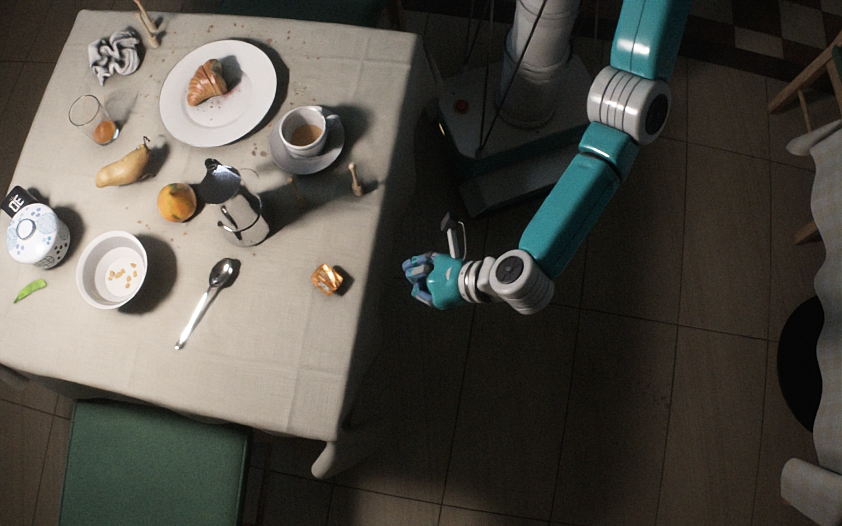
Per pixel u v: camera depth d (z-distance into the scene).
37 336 1.138
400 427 1.816
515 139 1.764
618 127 0.833
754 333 1.849
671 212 1.954
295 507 1.767
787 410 1.786
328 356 1.113
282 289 1.146
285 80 1.256
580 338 1.865
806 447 1.754
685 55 2.100
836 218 1.288
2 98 2.155
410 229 1.963
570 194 0.841
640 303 1.884
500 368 1.850
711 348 1.843
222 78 1.207
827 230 1.325
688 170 1.989
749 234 1.929
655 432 1.788
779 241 1.921
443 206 1.978
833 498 1.108
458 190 1.990
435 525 1.745
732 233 1.931
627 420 1.800
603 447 1.783
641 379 1.828
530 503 1.751
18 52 2.206
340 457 1.146
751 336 1.847
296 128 1.203
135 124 1.244
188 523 1.303
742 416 1.788
